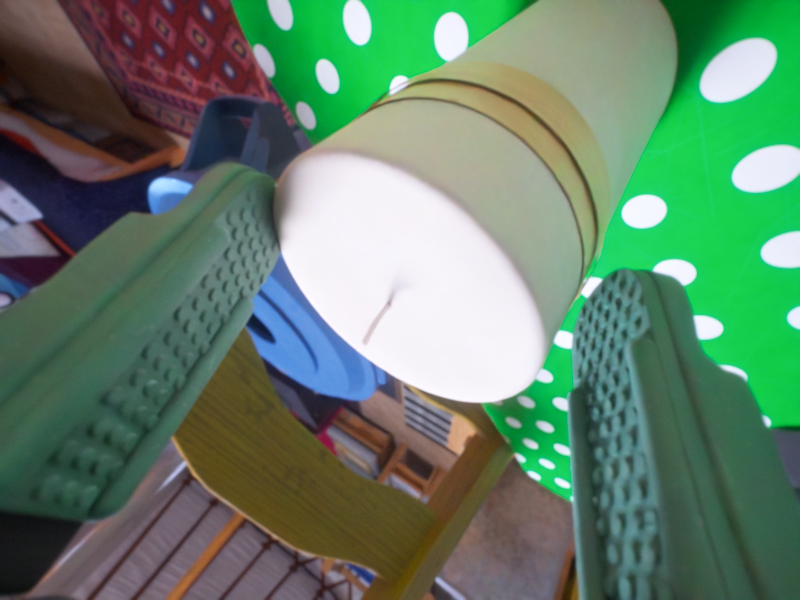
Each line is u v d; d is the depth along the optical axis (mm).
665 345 62
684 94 136
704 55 127
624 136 91
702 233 164
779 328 175
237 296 81
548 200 64
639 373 60
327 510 357
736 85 128
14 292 3164
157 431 64
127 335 51
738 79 127
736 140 137
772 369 191
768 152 135
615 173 87
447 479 458
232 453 302
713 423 53
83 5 1530
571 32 94
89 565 1481
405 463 4176
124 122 2081
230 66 1287
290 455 333
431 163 56
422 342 89
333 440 3695
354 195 65
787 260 155
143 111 1854
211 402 286
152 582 3055
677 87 135
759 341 184
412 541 405
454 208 54
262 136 542
